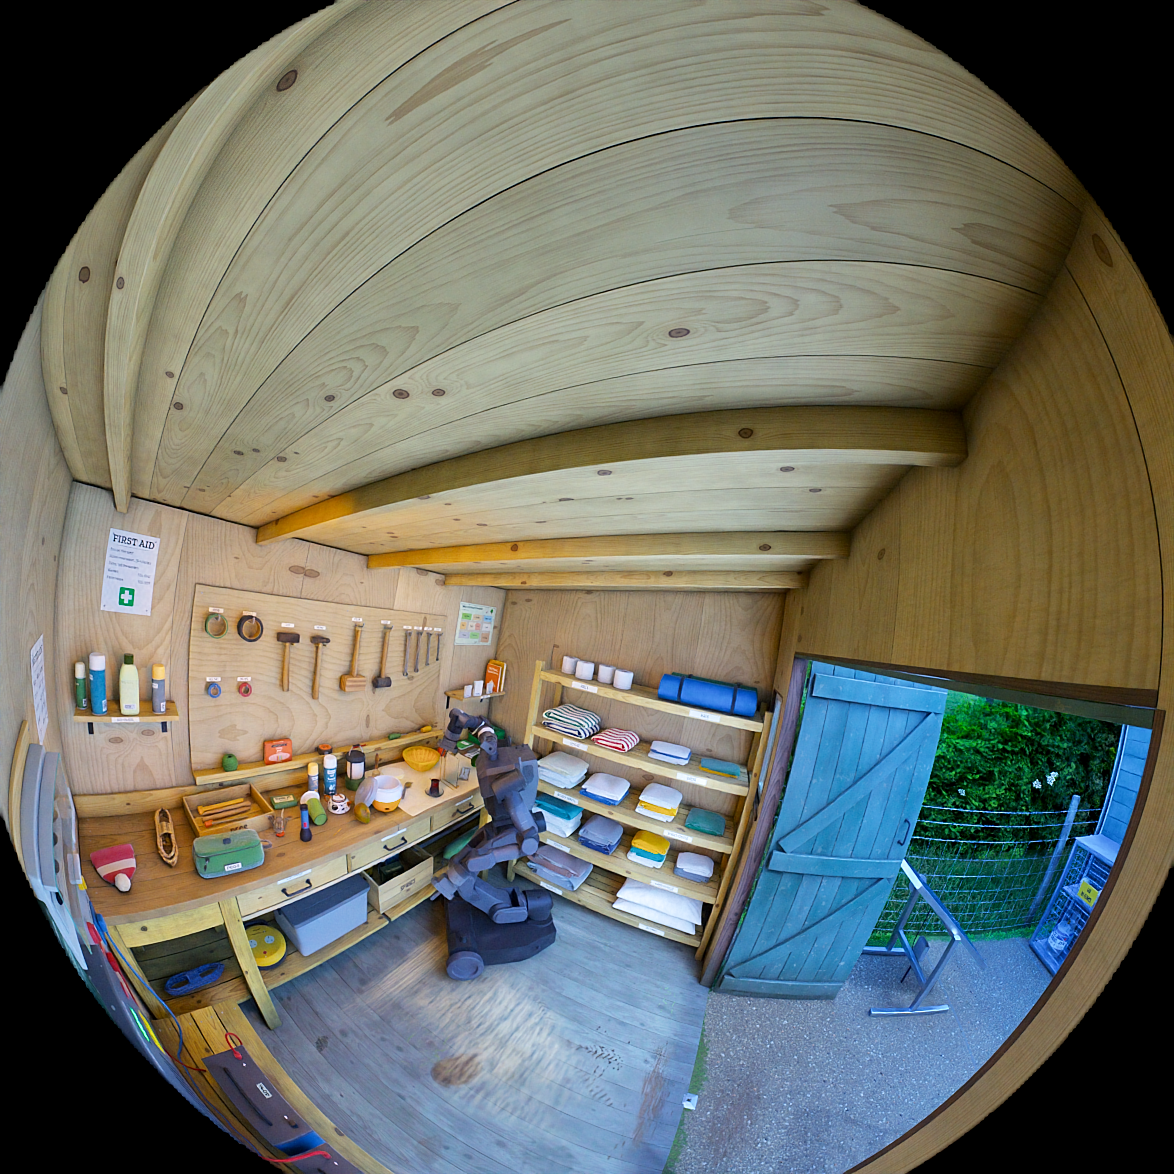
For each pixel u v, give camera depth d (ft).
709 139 0.424
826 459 1.379
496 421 1.723
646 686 7.749
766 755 6.262
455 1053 2.752
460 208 0.619
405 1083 2.002
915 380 0.996
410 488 2.266
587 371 1.331
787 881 4.465
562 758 7.691
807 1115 1.614
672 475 2.255
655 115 0.385
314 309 0.855
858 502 2.234
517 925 5.275
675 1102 2.312
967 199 0.282
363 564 5.427
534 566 5.874
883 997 3.495
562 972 4.784
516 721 8.918
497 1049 3.003
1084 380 0.321
